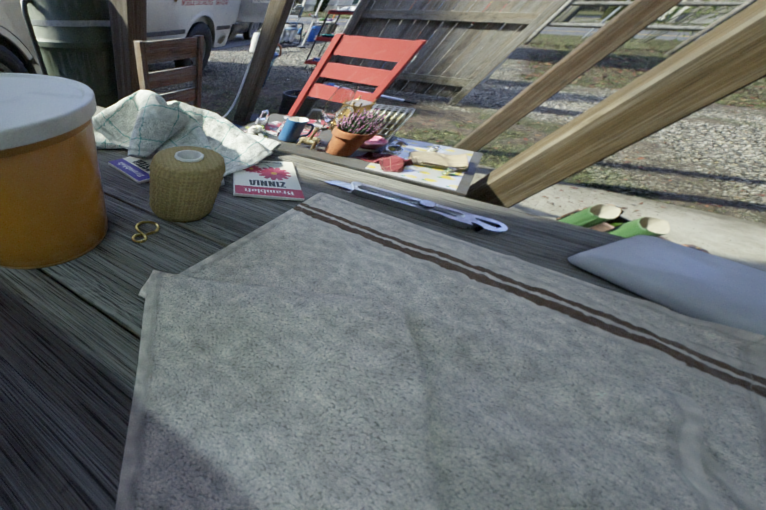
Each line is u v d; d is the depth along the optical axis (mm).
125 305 186
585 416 128
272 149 355
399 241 229
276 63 5066
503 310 179
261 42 2082
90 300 189
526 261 218
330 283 196
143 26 1250
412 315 158
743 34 512
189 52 1253
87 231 199
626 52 6299
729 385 145
